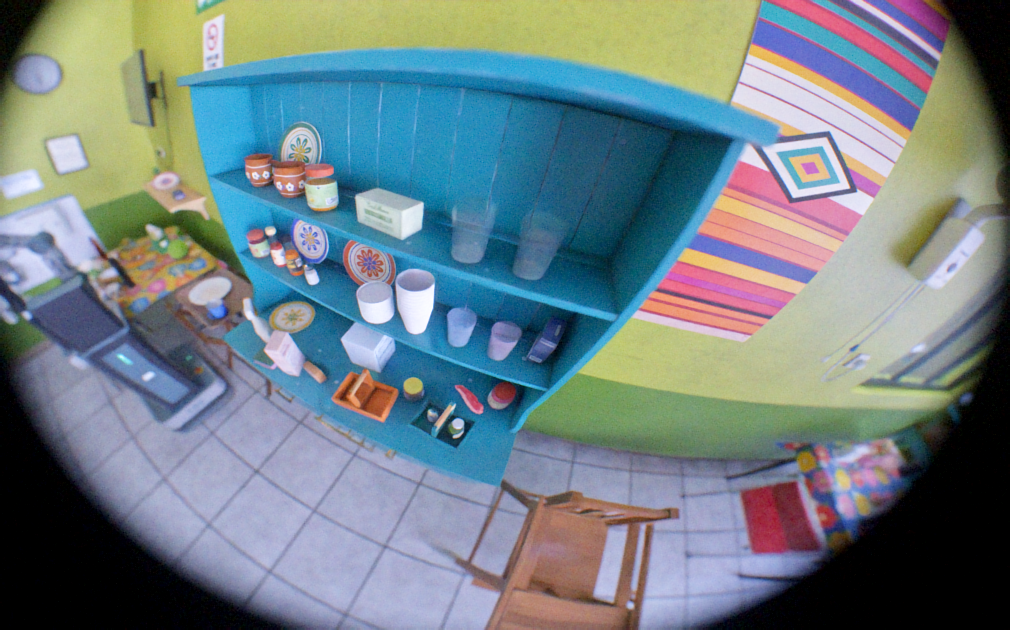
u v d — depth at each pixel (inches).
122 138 37.41
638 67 13.48
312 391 25.84
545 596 8.77
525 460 42.81
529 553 13.91
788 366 20.06
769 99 11.25
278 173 19.10
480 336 25.66
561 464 42.18
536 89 10.57
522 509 31.92
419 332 24.50
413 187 22.34
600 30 12.95
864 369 15.97
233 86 20.42
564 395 34.42
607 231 19.05
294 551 15.62
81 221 30.82
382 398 27.56
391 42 16.88
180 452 22.48
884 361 14.27
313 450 35.61
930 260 7.84
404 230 17.77
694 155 11.18
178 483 16.99
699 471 37.35
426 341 23.84
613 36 12.92
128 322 22.59
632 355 25.92
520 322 27.03
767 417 25.70
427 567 18.89
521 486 36.86
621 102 8.46
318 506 25.14
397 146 20.75
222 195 24.43
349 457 36.66
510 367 22.56
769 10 8.35
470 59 8.59
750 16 9.17
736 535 19.53
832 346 16.82
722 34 10.52
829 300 15.21
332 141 22.54
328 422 42.67
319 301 25.50
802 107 10.49
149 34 24.71
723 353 22.08
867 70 7.06
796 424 24.87
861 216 11.32
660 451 40.46
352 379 28.64
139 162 44.66
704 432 31.96
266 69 11.25
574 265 18.67
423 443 23.27
